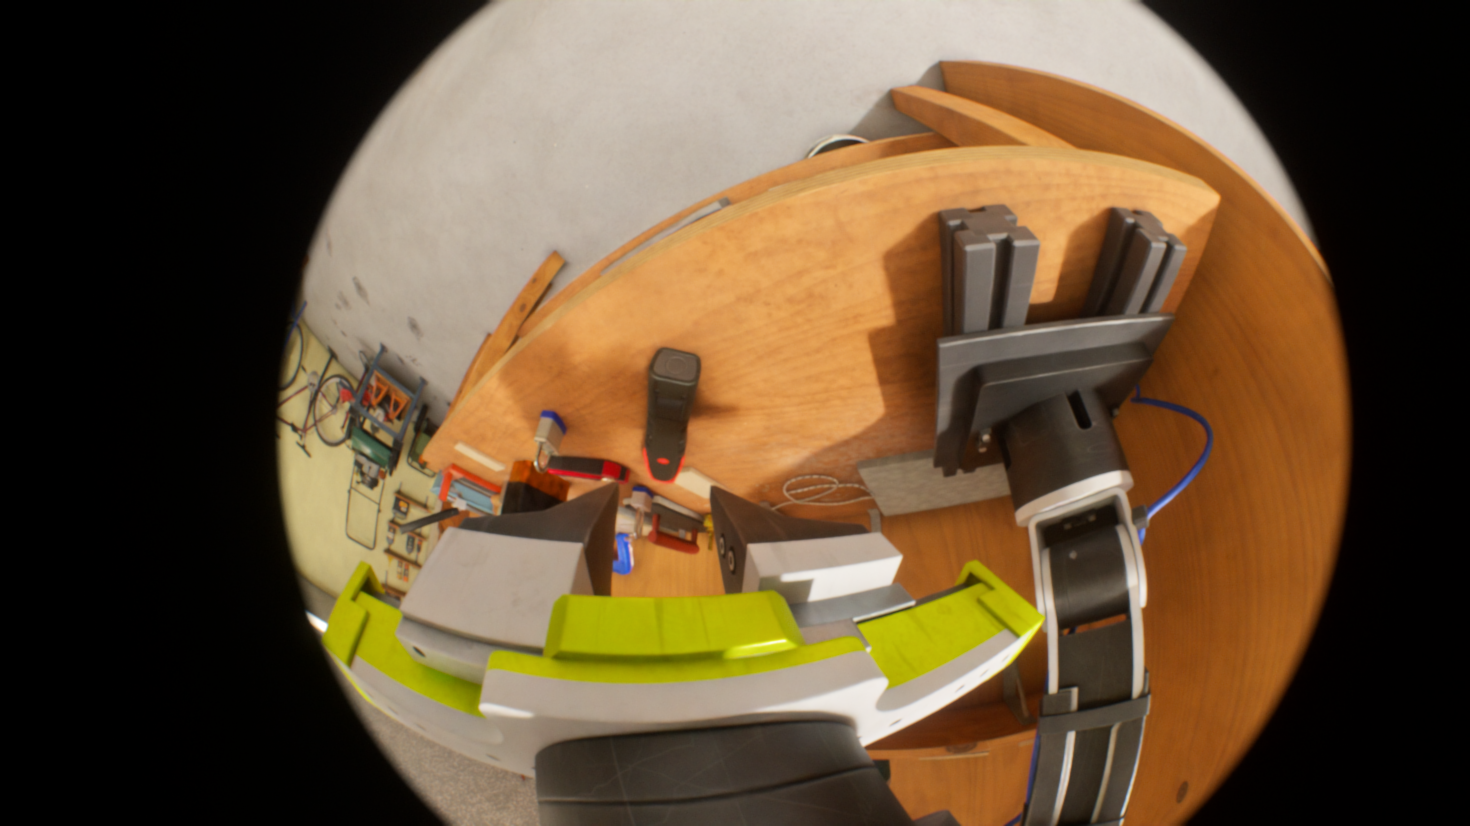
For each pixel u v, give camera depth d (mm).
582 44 233
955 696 61
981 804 293
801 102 534
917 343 230
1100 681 95
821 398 291
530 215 646
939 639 64
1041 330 149
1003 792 293
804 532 86
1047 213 126
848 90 503
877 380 269
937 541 604
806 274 177
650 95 451
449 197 412
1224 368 126
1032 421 186
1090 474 148
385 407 961
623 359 229
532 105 329
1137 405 291
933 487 494
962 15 252
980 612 74
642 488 480
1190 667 120
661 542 562
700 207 518
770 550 71
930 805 329
